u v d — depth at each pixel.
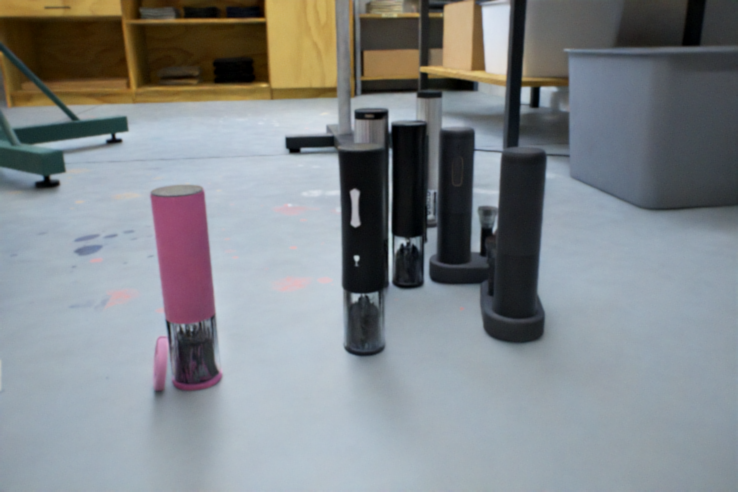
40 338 0.797
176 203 0.608
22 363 0.735
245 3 4.466
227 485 0.526
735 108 1.277
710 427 0.593
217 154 2.101
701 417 0.609
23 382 0.693
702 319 0.819
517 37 1.979
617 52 1.344
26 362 0.737
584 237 1.164
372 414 0.623
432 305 0.876
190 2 4.413
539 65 2.164
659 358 0.722
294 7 3.902
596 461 0.548
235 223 1.292
